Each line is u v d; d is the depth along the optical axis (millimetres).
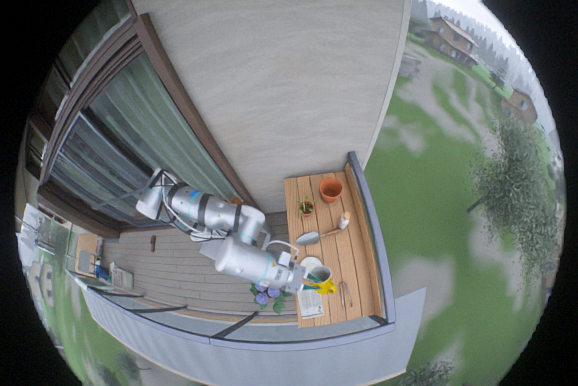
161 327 647
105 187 963
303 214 957
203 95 578
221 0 231
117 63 261
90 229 1487
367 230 850
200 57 417
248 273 387
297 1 275
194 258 1703
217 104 638
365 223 868
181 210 472
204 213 474
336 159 1106
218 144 866
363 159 1121
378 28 341
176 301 1481
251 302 1459
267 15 320
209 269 1636
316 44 438
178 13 219
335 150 1021
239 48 425
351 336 590
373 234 800
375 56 461
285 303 1428
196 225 739
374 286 755
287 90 629
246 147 924
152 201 460
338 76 570
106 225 1700
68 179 638
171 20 232
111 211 1396
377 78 560
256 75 545
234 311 1422
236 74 525
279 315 1290
